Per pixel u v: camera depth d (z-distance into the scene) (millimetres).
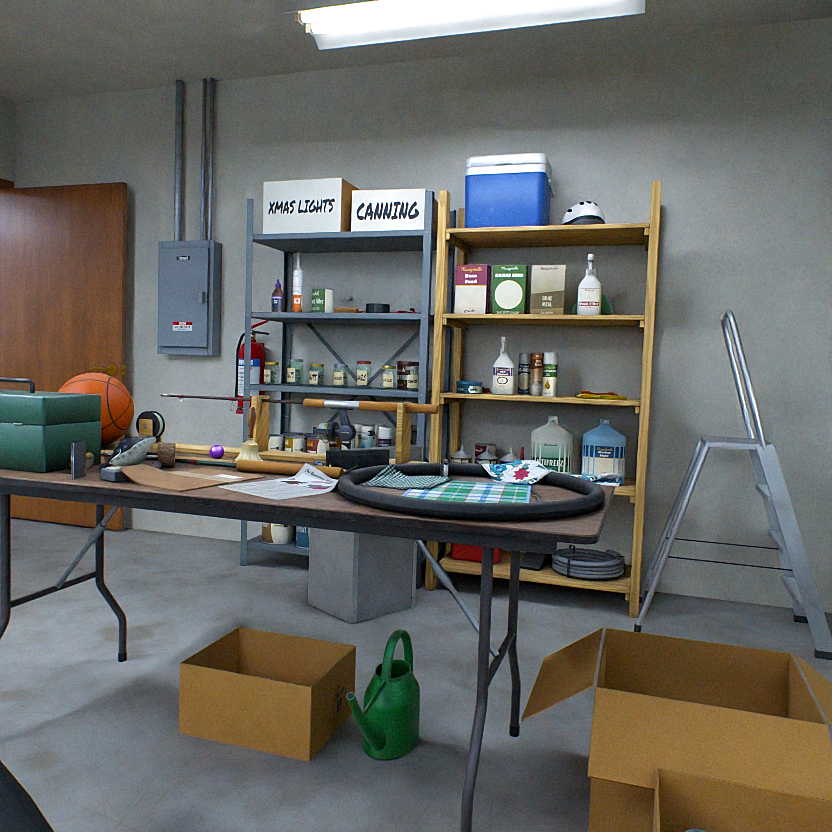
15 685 2247
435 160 3679
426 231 3262
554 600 3264
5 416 1806
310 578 3076
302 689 1867
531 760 1915
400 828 1614
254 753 1903
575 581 3157
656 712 1539
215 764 1845
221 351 4120
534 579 3189
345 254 3856
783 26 3165
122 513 4264
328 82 3838
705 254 3308
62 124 4386
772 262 3224
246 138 4005
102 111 4292
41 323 4358
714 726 1497
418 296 3742
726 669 1890
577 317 3077
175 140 4072
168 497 1572
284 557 3833
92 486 1636
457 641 2733
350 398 3871
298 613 2981
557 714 2177
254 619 2894
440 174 3674
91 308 4238
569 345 3517
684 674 1923
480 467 1964
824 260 3160
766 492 2852
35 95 4367
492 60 3565
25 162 4487
